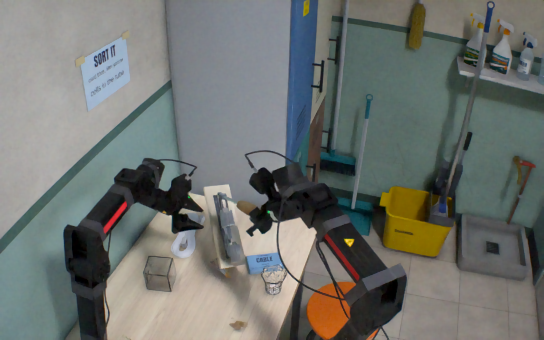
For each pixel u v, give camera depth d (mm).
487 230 2594
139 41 1297
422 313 2150
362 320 793
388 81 2326
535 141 2212
